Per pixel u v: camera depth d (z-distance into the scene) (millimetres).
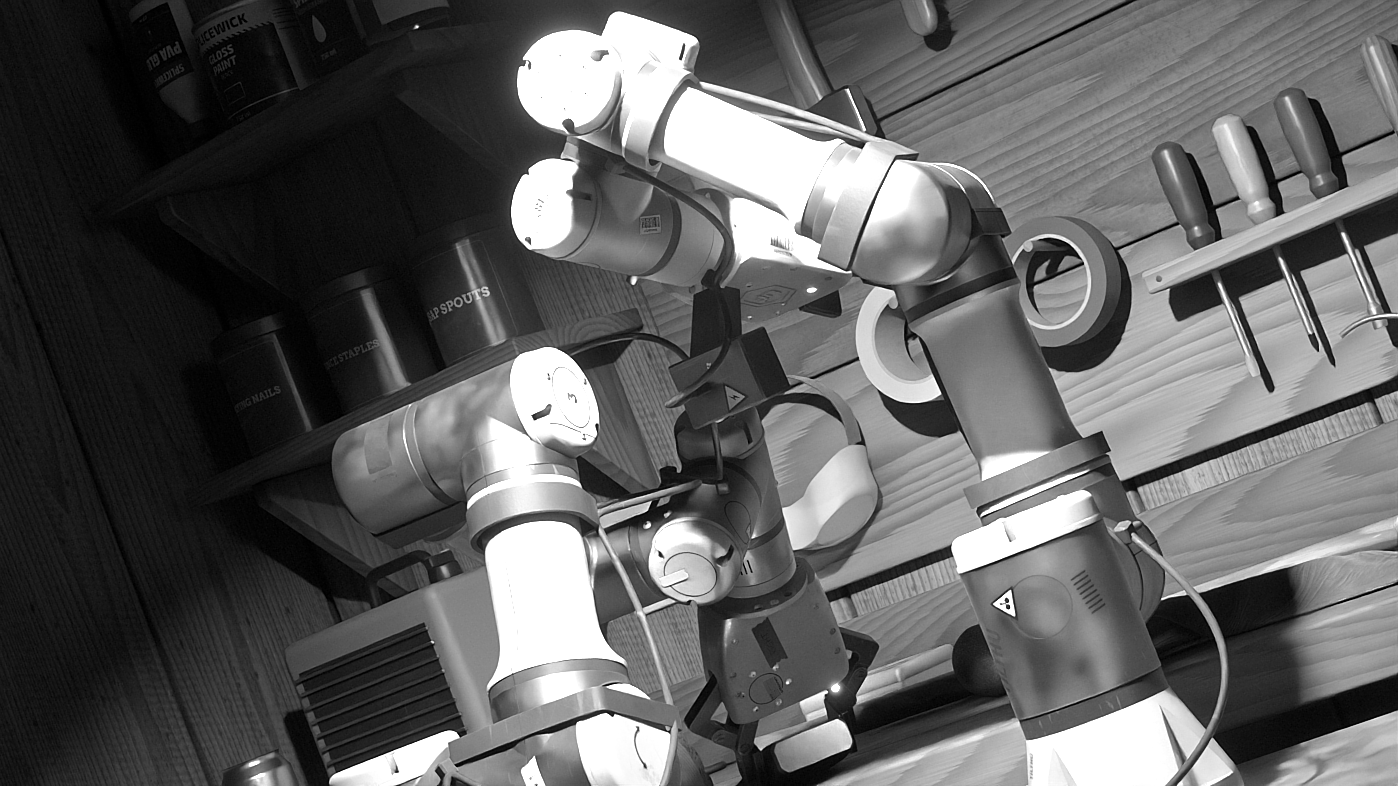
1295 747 2157
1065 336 2874
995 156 2945
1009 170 2940
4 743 3091
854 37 3004
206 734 3288
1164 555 2905
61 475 3256
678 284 2235
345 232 3394
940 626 3042
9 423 3227
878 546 3079
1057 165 2913
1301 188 2791
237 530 3415
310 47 3219
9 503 3193
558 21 3180
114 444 3324
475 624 3085
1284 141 2793
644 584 2346
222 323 3518
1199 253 2784
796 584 2461
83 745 3162
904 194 1985
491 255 3148
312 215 3414
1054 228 2875
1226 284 2843
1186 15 2823
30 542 3196
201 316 3481
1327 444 2807
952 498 3027
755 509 2369
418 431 2191
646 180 2137
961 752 2353
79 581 3228
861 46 3002
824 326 3072
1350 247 2739
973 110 2950
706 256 2218
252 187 3424
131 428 3349
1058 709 1939
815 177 2003
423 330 3359
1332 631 2181
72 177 3404
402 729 3125
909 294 2088
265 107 3243
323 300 3226
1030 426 2071
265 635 3395
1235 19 2799
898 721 2862
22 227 3328
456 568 3130
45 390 3278
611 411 3204
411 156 3332
